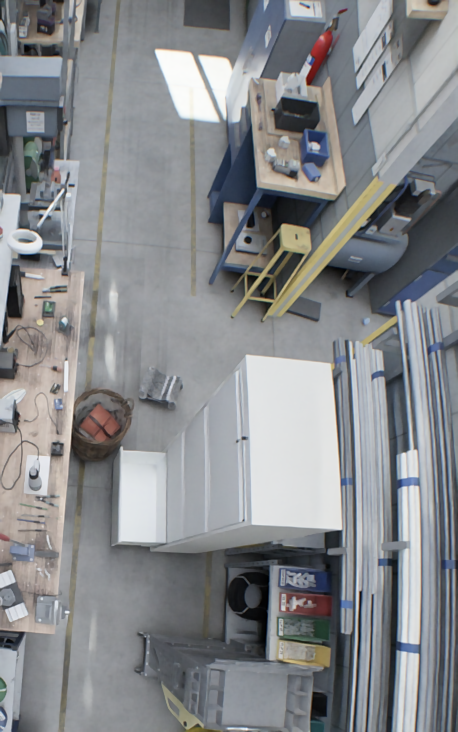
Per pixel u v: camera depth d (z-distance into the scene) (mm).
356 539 1533
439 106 1242
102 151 2822
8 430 1645
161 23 2983
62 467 1660
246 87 2426
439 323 1258
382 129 1519
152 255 2727
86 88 2895
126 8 3003
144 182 2791
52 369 1700
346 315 2688
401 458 1248
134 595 2507
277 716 1498
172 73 2916
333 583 1871
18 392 1681
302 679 1500
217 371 2642
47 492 1651
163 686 1986
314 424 1232
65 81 1668
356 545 1531
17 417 1633
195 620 2493
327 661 1786
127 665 2469
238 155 2199
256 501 1209
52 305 1716
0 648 1831
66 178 1867
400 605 1224
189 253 2729
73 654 2475
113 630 2488
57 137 2275
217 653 1957
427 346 1298
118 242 2739
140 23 2983
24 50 1664
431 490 1246
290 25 1930
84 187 2786
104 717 2441
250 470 1220
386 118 1492
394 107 1446
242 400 1282
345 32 1744
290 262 2359
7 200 1345
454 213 1961
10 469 1660
